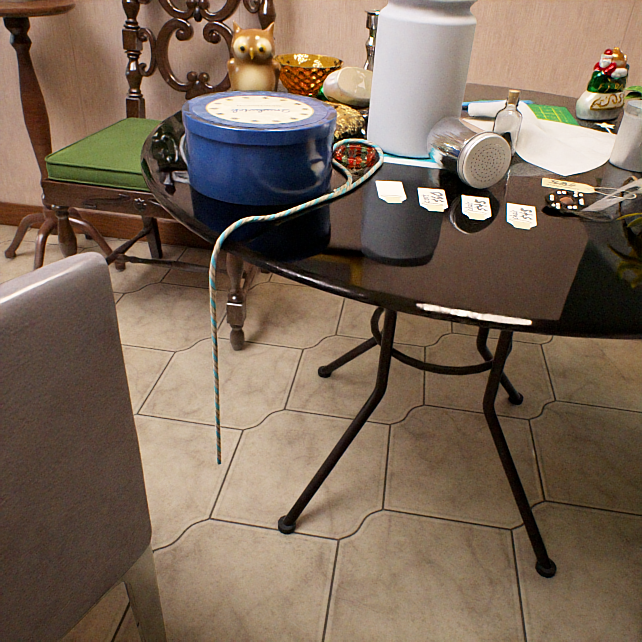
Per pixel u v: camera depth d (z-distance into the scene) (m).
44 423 0.552
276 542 1.153
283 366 1.611
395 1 0.828
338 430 1.418
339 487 1.274
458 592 1.086
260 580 1.084
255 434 1.392
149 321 1.755
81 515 0.638
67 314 0.537
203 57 1.811
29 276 0.517
